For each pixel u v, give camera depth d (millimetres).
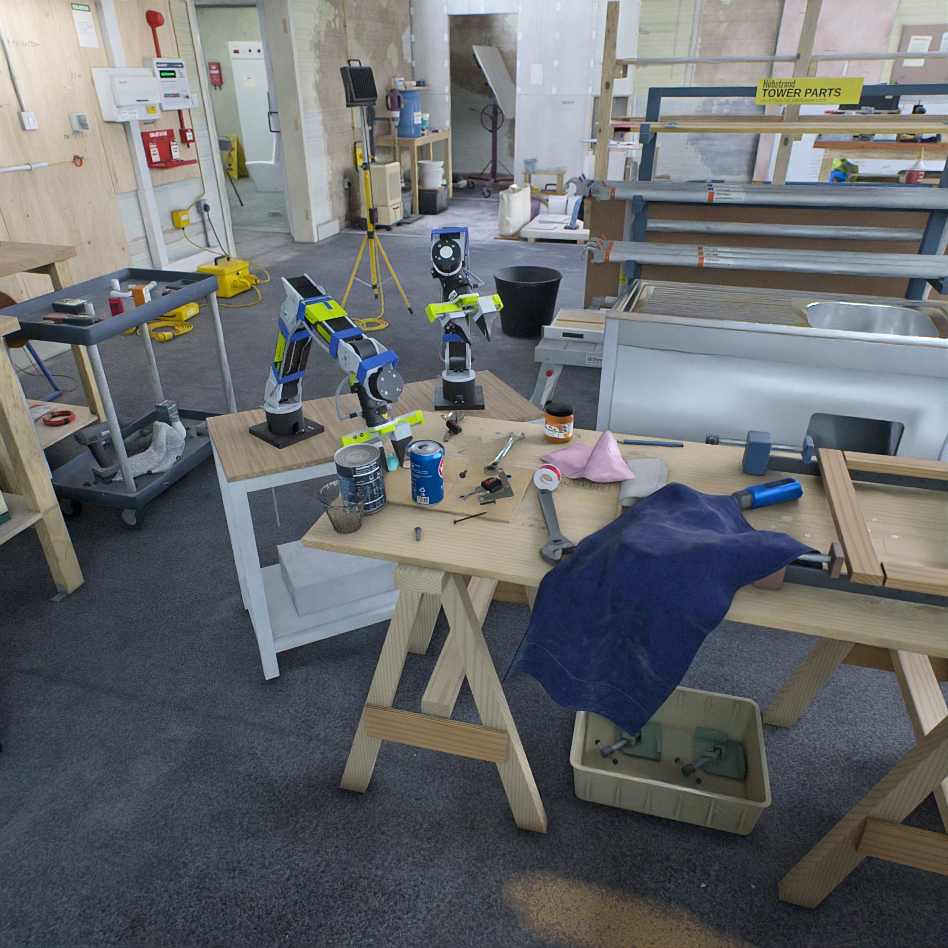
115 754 1837
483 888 1533
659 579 1176
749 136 9563
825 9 8695
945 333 2031
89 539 2673
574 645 1257
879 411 2032
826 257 3307
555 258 6625
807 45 3501
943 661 1727
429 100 9178
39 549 2620
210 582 2445
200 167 5425
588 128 8831
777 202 3147
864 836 1350
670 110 9667
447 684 1570
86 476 2794
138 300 2595
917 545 1319
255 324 4927
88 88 4380
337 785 1751
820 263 3218
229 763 1809
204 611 2315
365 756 1664
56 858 1600
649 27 9305
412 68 9068
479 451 1646
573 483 1518
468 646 1422
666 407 2231
